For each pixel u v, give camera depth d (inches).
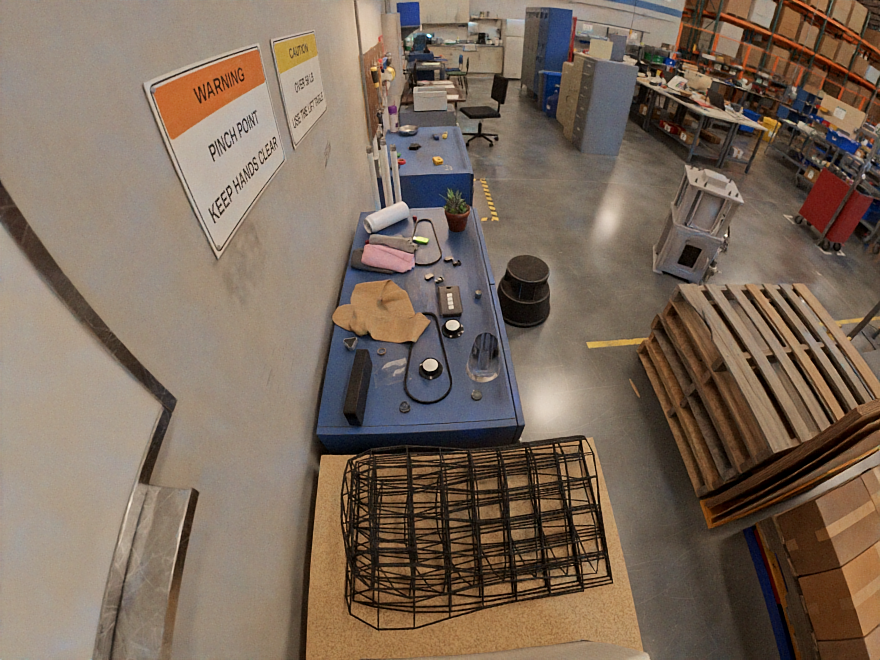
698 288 67.67
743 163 180.05
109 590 7.03
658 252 115.37
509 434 30.19
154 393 11.46
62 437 6.99
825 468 36.21
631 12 288.39
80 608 5.79
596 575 21.25
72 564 6.13
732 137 167.21
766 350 56.44
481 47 309.23
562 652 15.25
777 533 42.14
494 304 38.89
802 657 28.80
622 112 160.17
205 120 15.14
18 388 5.71
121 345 9.88
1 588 3.68
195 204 15.17
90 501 7.53
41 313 6.65
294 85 27.13
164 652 6.41
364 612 19.89
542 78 226.07
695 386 62.47
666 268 105.42
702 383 61.37
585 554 21.80
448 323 35.63
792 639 33.15
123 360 9.94
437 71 326.97
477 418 29.44
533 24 232.26
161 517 9.57
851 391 52.57
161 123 11.81
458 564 21.67
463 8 286.56
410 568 20.48
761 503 48.32
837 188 111.62
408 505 23.25
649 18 291.56
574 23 283.93
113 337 9.51
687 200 88.09
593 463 27.35
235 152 18.69
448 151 83.46
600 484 26.07
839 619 25.61
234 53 16.75
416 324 35.84
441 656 17.71
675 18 287.04
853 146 135.11
